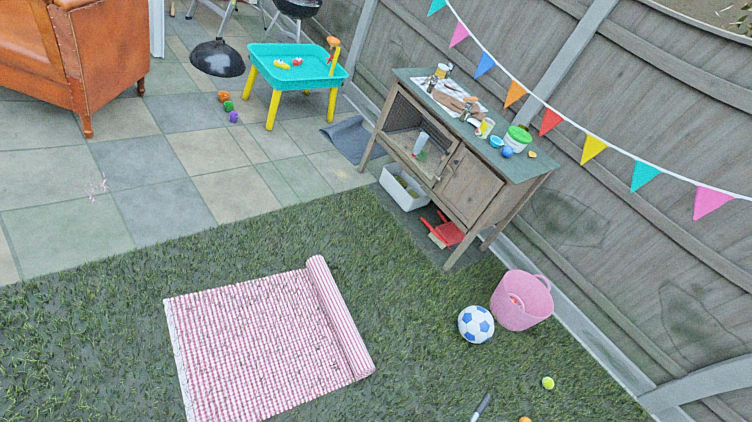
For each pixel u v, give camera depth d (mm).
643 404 2664
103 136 2679
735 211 2150
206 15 4288
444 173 2685
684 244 2306
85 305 1935
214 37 4034
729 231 2183
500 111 2955
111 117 2820
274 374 2008
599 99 2463
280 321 2208
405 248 2899
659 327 2525
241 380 1937
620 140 2433
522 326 2658
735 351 2314
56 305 1898
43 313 1862
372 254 2772
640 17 2230
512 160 2443
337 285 2497
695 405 2515
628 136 2397
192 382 1860
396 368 2246
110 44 2421
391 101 2858
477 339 2432
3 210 2134
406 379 2231
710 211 2125
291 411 1921
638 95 2314
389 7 3457
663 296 2466
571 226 2772
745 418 2390
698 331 2391
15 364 1722
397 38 3501
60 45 2178
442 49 3167
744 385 2296
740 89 2025
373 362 2229
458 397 2217
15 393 1652
